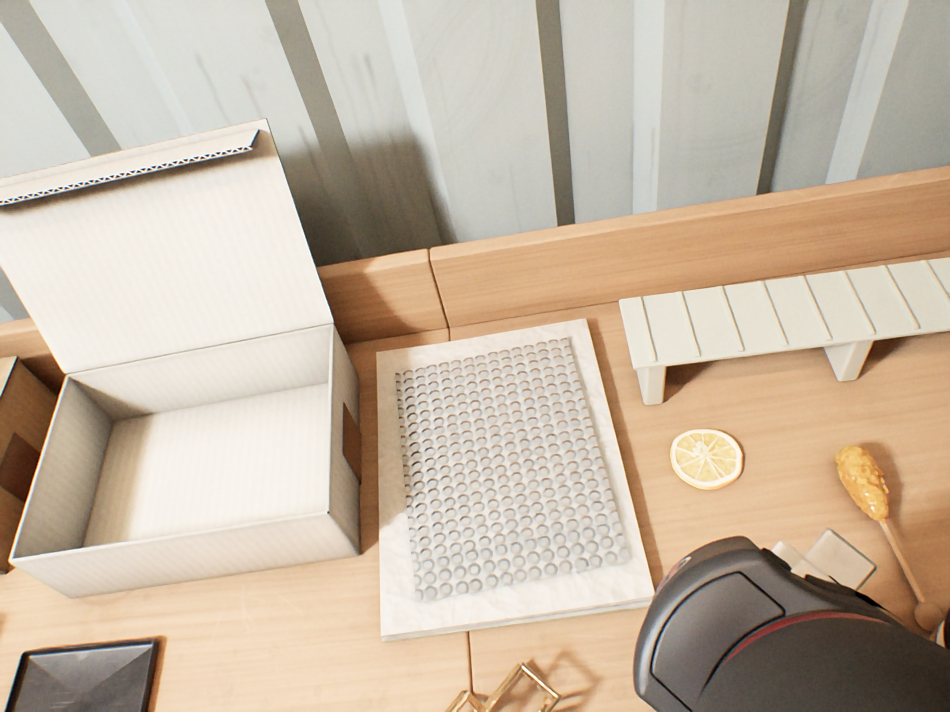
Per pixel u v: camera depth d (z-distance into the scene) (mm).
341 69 558
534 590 484
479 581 494
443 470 553
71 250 534
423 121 587
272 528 482
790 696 145
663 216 577
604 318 636
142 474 606
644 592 471
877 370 558
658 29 534
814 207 570
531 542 505
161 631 519
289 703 473
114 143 591
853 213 578
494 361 612
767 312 535
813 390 556
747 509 506
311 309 572
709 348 523
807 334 516
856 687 138
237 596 527
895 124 609
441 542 516
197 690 488
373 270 595
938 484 492
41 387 642
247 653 499
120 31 519
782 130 628
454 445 566
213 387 625
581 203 681
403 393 606
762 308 538
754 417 550
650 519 513
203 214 524
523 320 650
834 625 175
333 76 562
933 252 622
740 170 640
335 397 543
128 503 590
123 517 582
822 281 544
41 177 501
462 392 597
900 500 490
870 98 593
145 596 539
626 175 658
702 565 226
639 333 542
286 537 495
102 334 575
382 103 584
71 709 489
